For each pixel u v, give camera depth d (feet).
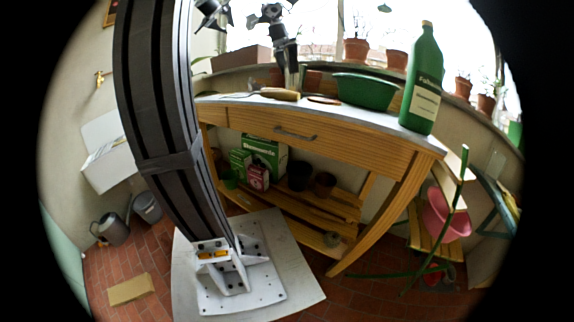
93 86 0.826
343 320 1.139
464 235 0.489
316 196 2.597
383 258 2.007
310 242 1.786
